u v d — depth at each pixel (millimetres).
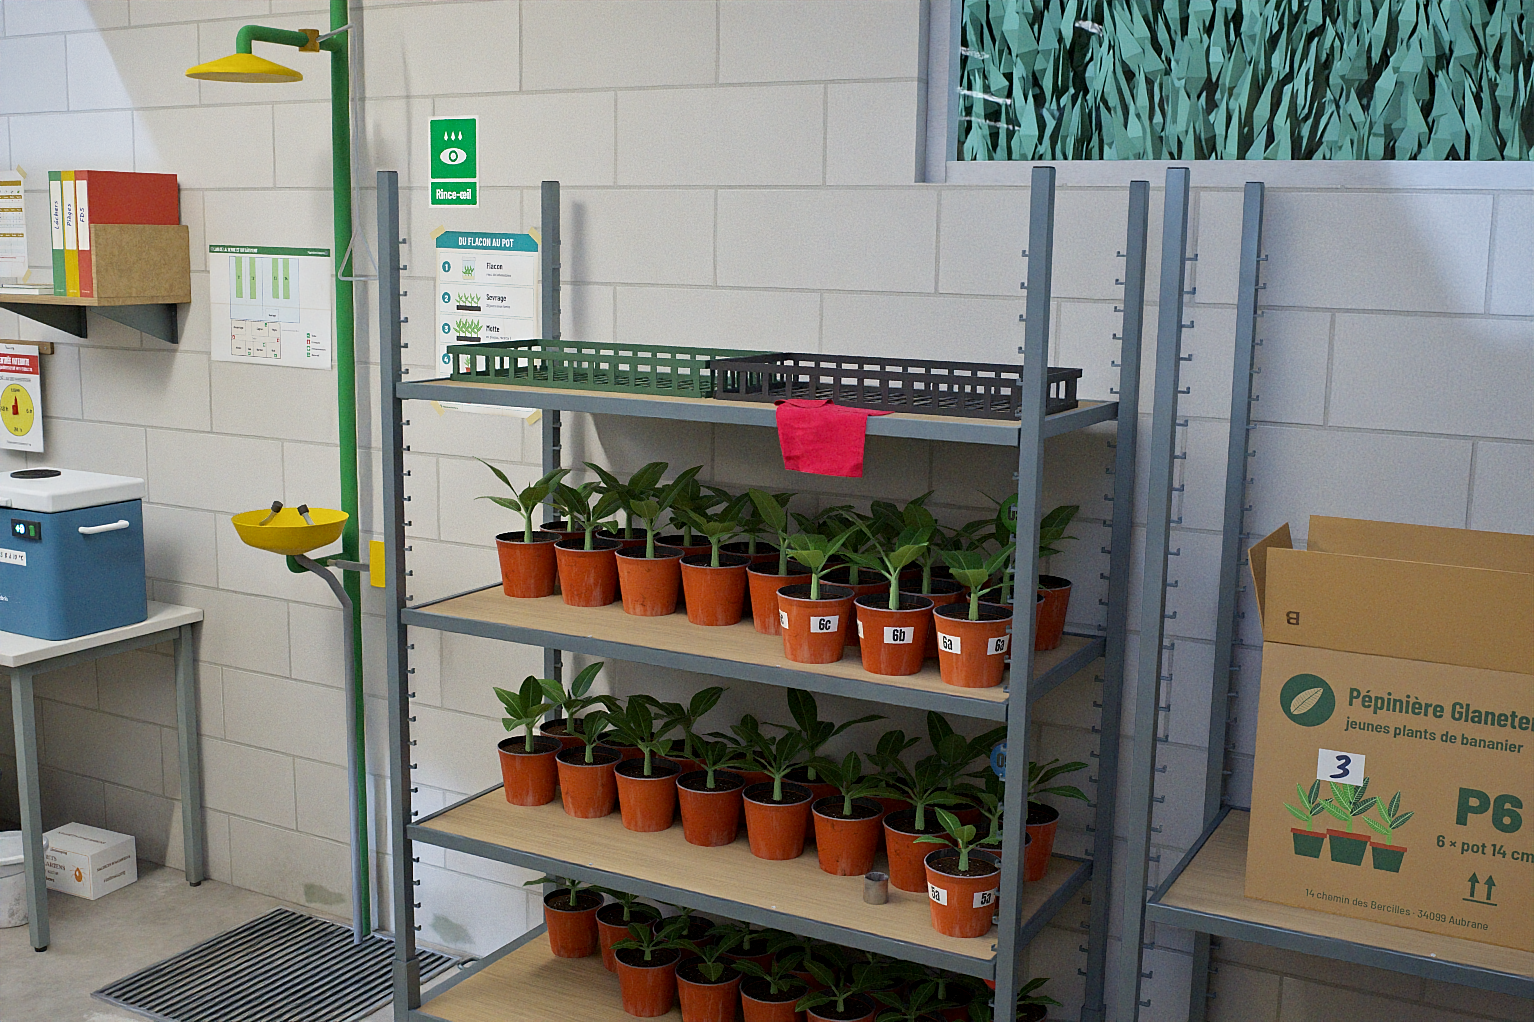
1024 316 3155
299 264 4031
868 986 3191
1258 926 2516
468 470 3866
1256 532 2999
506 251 3722
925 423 2632
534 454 3766
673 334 3541
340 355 3902
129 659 4550
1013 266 3151
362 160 3889
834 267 3334
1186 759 3125
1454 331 2786
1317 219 2868
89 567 4045
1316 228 2871
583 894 3738
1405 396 2840
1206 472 3028
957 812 3116
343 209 3843
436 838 3272
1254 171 2957
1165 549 2505
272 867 4390
